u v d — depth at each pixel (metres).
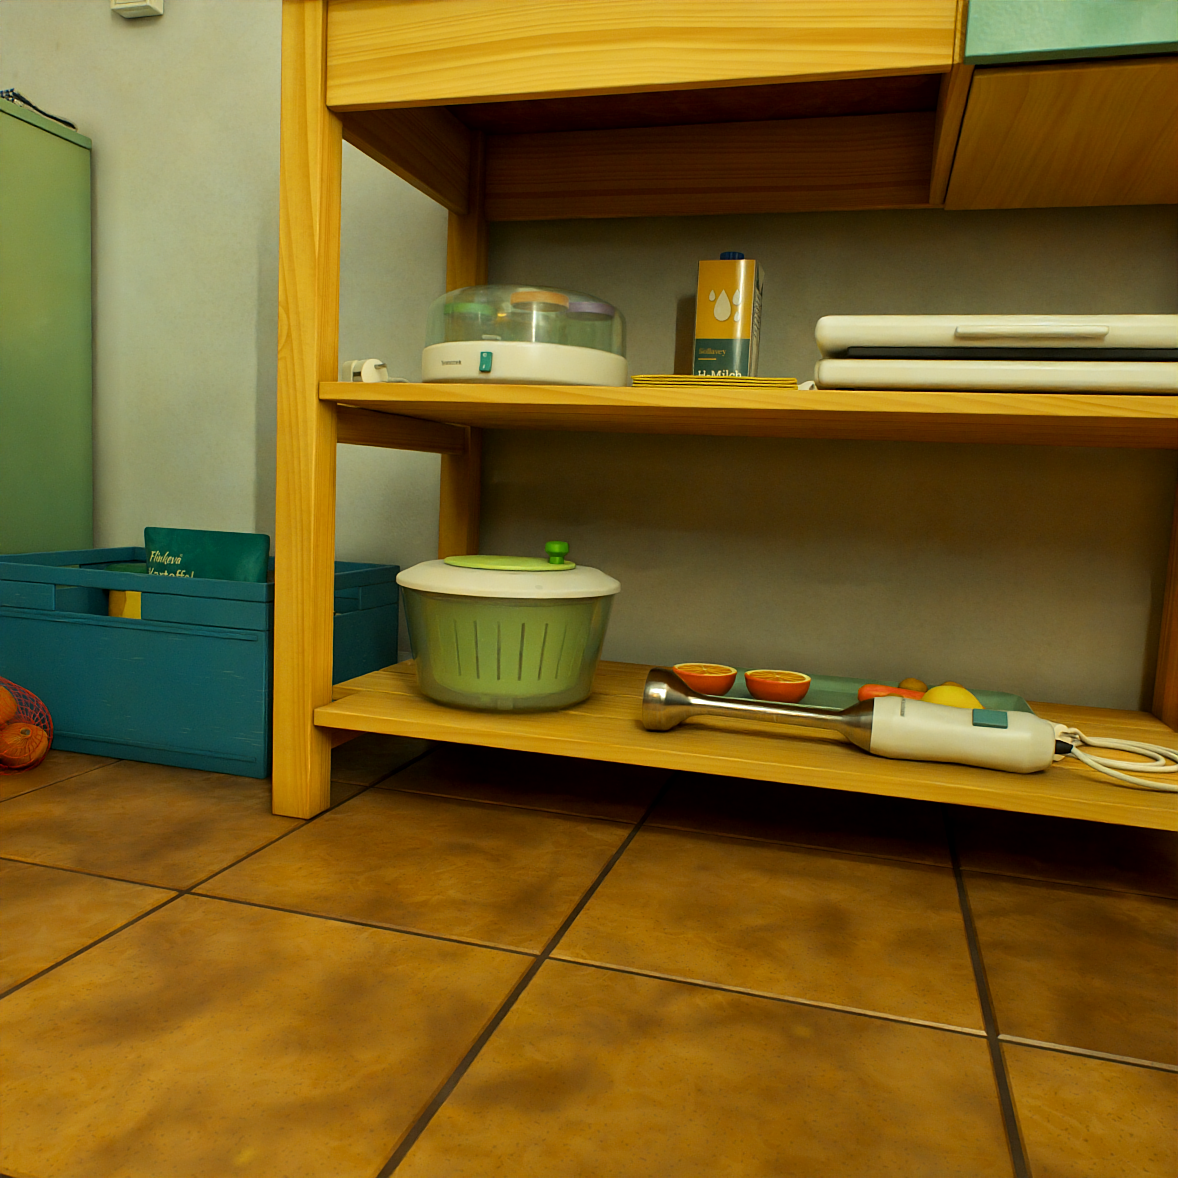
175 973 0.725
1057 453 1.252
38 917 0.803
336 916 0.833
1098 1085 0.637
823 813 1.157
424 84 0.958
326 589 1.057
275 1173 0.523
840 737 1.027
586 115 1.284
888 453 1.308
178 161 1.563
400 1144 0.553
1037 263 1.239
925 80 1.130
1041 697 1.282
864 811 1.172
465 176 1.350
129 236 1.600
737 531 1.372
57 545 1.579
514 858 0.977
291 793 1.059
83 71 1.596
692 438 1.377
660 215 1.328
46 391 1.537
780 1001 0.728
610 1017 0.692
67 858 0.926
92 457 1.658
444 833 1.036
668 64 0.893
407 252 1.470
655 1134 0.568
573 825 1.079
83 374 1.605
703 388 0.906
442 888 0.897
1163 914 0.912
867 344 0.887
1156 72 0.809
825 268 1.309
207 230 1.559
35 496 1.531
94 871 0.900
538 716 1.059
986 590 1.289
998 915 0.893
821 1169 0.545
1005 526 1.276
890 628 1.327
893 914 0.885
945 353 0.873
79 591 1.511
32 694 1.204
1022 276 1.245
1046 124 0.930
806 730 1.051
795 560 1.353
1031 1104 0.613
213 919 0.815
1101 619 1.254
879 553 1.322
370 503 1.523
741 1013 0.705
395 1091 0.597
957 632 1.304
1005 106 0.892
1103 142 0.969
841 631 1.345
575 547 1.438
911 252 1.278
